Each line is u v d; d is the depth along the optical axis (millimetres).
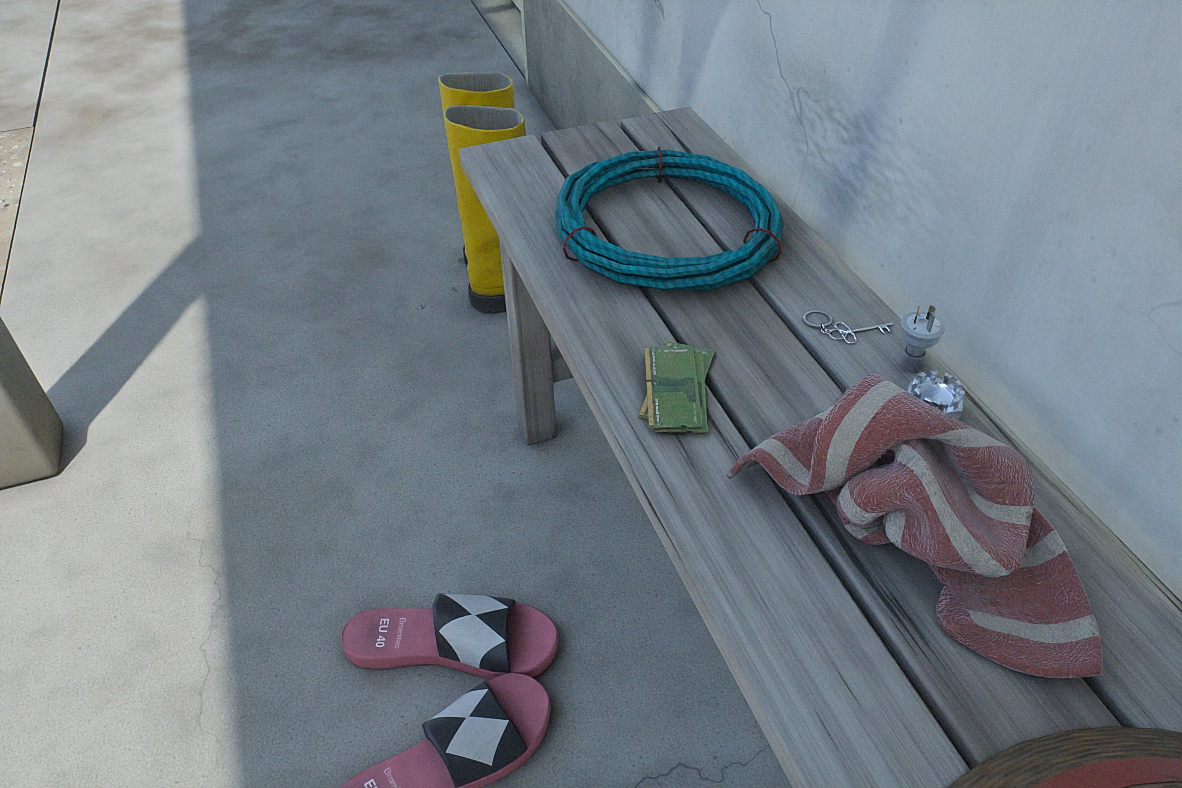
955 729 624
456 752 996
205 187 2012
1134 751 587
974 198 862
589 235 993
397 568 1262
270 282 1751
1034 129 771
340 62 2474
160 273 1780
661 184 1144
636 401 861
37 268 1801
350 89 2353
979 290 887
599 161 1126
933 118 890
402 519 1325
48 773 1062
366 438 1445
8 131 2222
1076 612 660
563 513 1327
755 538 742
